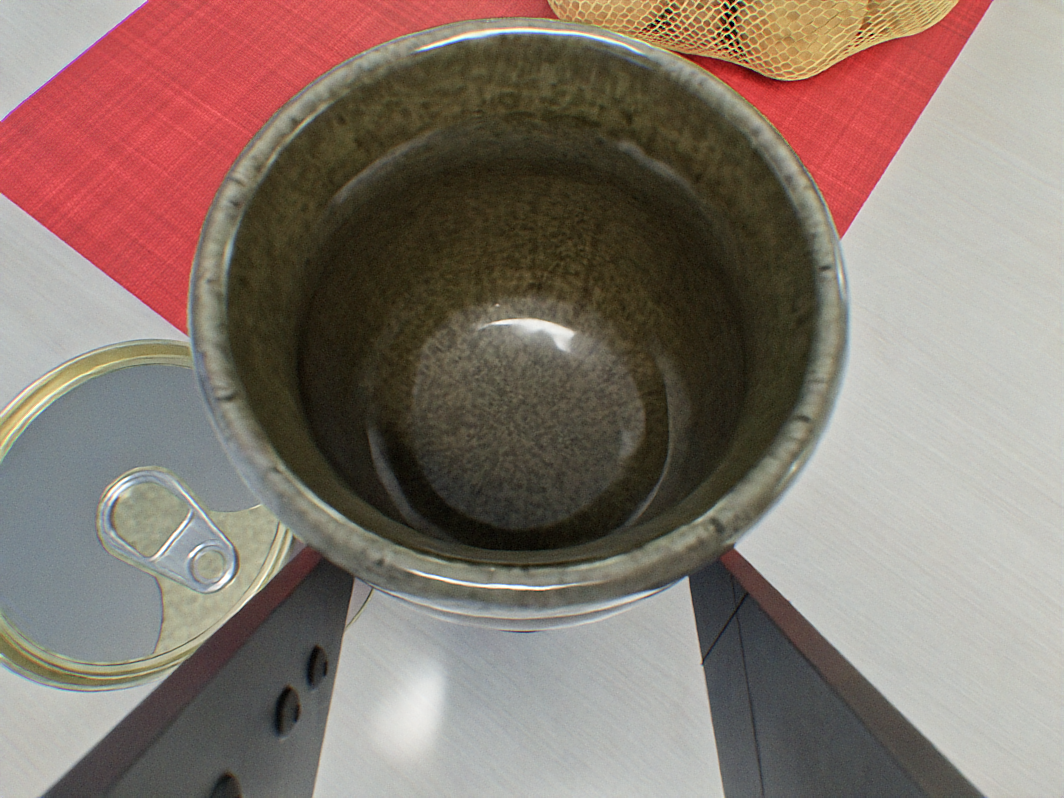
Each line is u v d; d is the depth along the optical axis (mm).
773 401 78
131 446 145
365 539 66
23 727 205
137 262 258
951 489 238
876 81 297
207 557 138
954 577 227
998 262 269
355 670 213
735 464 75
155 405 149
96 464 144
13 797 199
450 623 219
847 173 280
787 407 73
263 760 76
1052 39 311
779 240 85
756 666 84
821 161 282
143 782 51
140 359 153
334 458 114
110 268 257
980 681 216
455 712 210
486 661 215
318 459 77
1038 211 278
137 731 54
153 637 133
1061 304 264
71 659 131
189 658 67
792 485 70
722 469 76
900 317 260
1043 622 223
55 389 151
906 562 229
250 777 72
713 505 68
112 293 255
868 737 56
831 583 226
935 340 257
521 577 65
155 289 255
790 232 83
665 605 222
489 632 218
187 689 61
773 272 86
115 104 283
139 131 279
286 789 84
